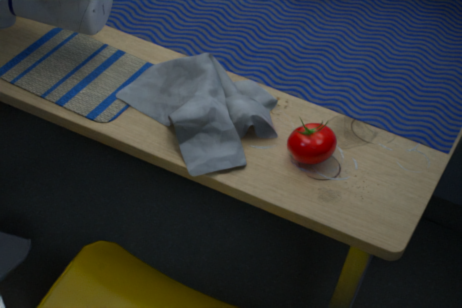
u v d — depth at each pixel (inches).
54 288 58.60
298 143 53.31
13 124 95.32
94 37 61.95
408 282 85.12
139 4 65.15
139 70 59.66
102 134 55.24
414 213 52.88
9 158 91.68
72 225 86.12
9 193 88.27
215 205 89.80
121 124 55.92
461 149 83.05
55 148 93.36
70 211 87.37
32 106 56.54
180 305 59.77
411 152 56.67
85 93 57.48
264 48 62.87
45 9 55.17
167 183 91.33
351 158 55.74
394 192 53.97
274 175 54.01
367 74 61.90
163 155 54.31
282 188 53.29
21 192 88.52
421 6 68.59
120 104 57.05
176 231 86.86
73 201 88.34
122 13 64.18
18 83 57.54
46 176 90.39
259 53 62.39
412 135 57.76
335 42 64.19
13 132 94.45
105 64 59.76
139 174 91.85
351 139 57.00
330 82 60.87
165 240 85.91
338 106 59.12
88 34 56.22
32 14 55.89
